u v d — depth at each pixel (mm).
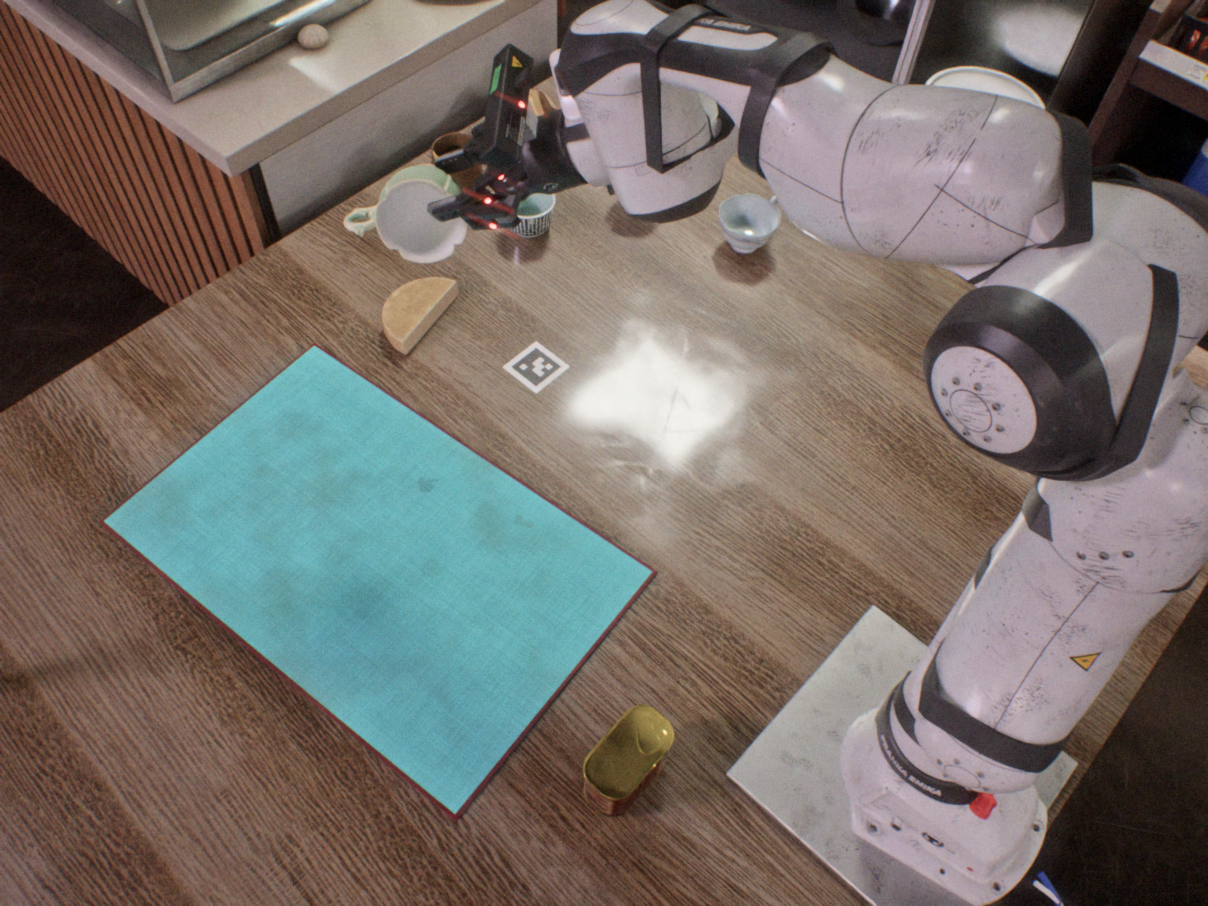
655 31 713
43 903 984
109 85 1654
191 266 2002
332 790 1058
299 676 1126
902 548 1248
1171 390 560
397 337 1380
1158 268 536
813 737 1096
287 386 1359
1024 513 664
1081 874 1763
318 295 1460
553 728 1104
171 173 1710
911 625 1188
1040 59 2455
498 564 1214
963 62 2605
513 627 1168
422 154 1645
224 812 1041
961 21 2538
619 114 783
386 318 1401
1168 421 557
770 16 3054
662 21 718
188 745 1080
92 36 1573
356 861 1018
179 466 1280
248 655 1141
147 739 1082
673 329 1442
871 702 1120
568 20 3212
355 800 1053
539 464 1303
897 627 1174
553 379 1383
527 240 1537
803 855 1035
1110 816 1823
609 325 1443
